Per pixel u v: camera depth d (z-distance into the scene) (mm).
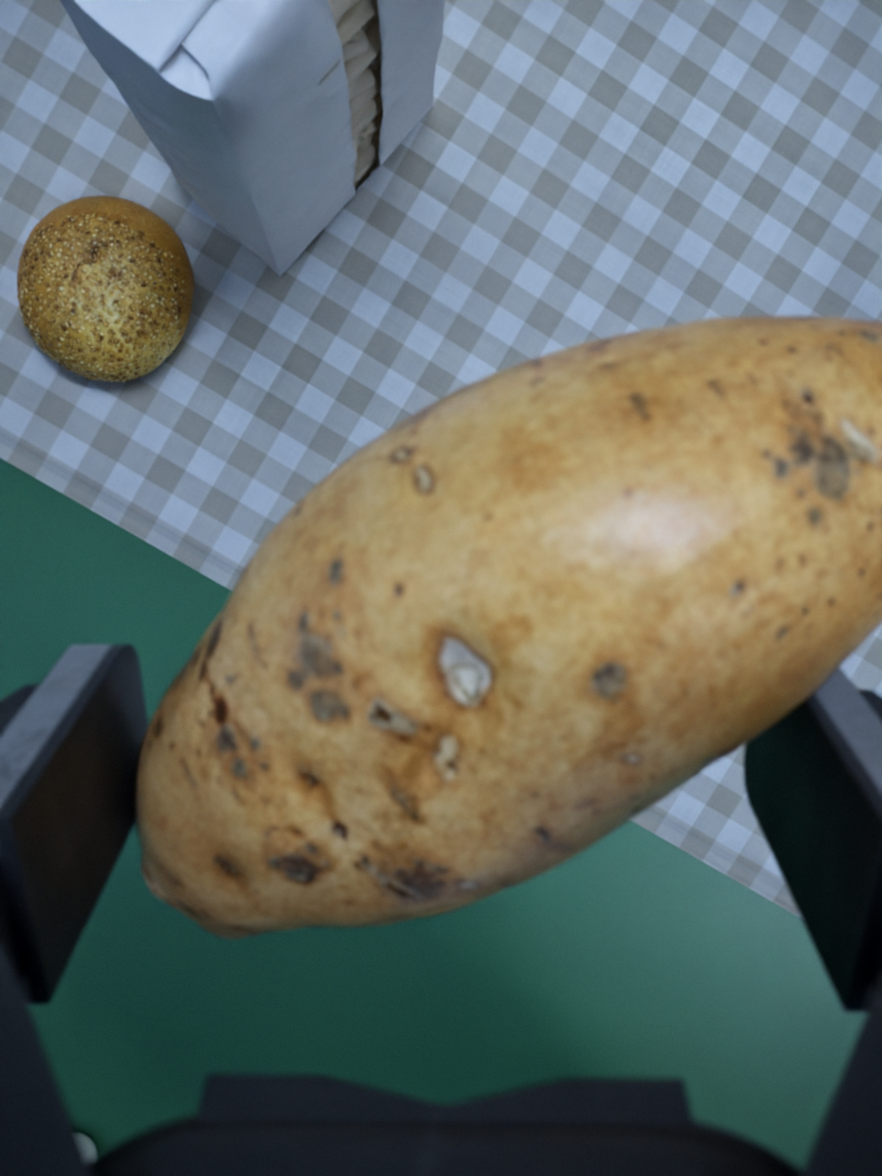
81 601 445
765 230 444
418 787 94
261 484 443
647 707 86
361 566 91
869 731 100
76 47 419
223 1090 63
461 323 441
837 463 86
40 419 435
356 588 91
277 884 106
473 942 474
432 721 91
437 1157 58
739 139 440
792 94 439
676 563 83
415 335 440
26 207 425
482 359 443
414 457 95
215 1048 472
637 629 83
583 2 429
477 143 433
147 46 228
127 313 399
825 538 85
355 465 101
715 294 446
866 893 90
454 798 94
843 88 440
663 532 83
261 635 98
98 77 421
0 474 437
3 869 89
